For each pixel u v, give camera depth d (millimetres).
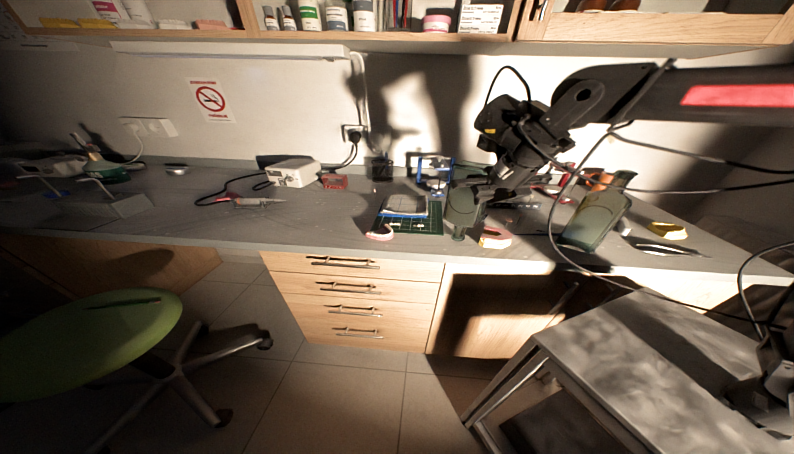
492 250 540
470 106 842
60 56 843
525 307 674
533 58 739
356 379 931
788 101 174
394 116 885
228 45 655
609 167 946
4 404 508
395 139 942
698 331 410
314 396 875
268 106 898
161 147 1050
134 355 572
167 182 887
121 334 593
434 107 854
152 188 828
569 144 289
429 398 879
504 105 299
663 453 266
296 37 589
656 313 443
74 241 868
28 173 873
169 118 960
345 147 981
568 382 359
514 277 591
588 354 367
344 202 763
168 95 901
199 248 1367
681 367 353
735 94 187
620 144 886
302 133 956
